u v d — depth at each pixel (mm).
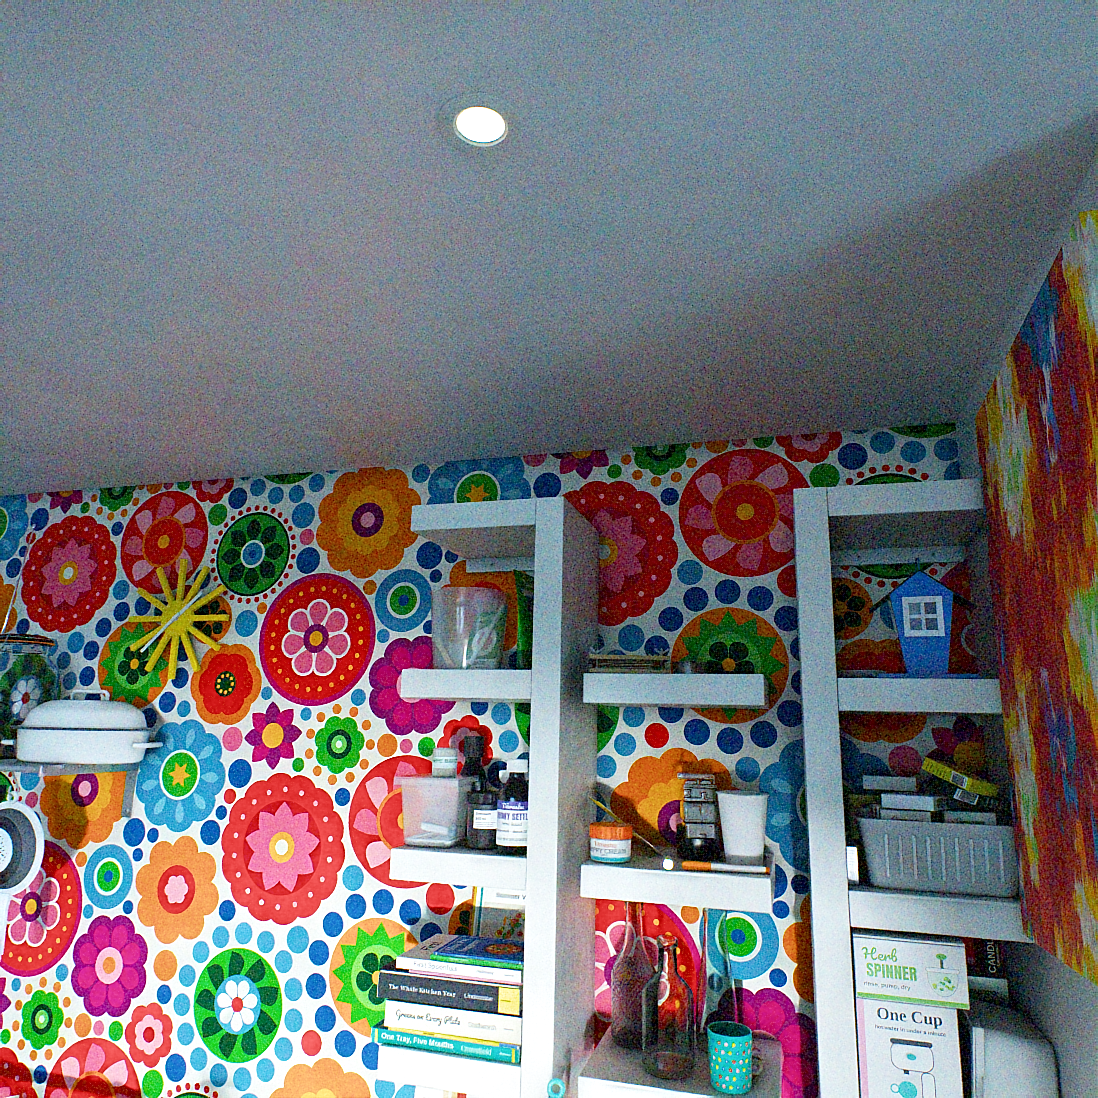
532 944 1284
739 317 1157
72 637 2037
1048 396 886
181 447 1778
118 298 1144
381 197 909
